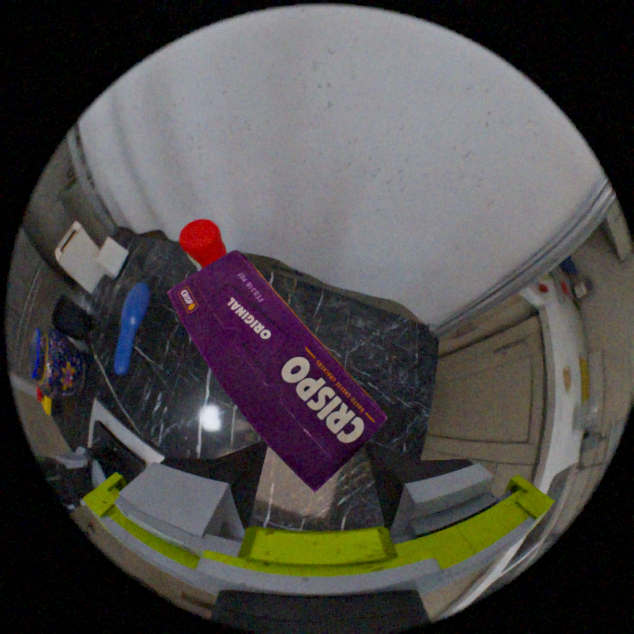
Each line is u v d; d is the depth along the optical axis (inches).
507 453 13.91
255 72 3.58
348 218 9.53
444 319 13.81
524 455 11.47
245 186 9.69
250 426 10.84
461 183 6.15
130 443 8.15
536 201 4.44
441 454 24.73
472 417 22.64
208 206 10.79
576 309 18.35
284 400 4.11
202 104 4.69
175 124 5.22
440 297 12.47
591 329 14.92
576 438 8.68
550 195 3.64
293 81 4.00
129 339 10.95
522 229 5.87
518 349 18.42
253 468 3.33
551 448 8.27
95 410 8.04
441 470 2.52
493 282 9.06
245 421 10.90
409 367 13.72
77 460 2.99
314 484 3.49
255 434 10.70
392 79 3.16
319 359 4.59
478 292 10.20
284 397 4.14
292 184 8.79
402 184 7.17
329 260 12.94
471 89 2.24
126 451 7.43
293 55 2.76
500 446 15.44
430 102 3.58
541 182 3.63
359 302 15.13
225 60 2.54
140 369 10.69
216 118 5.70
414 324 15.15
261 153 7.68
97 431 7.10
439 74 2.27
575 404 10.51
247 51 2.30
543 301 14.80
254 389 4.12
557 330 13.74
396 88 3.46
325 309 14.50
